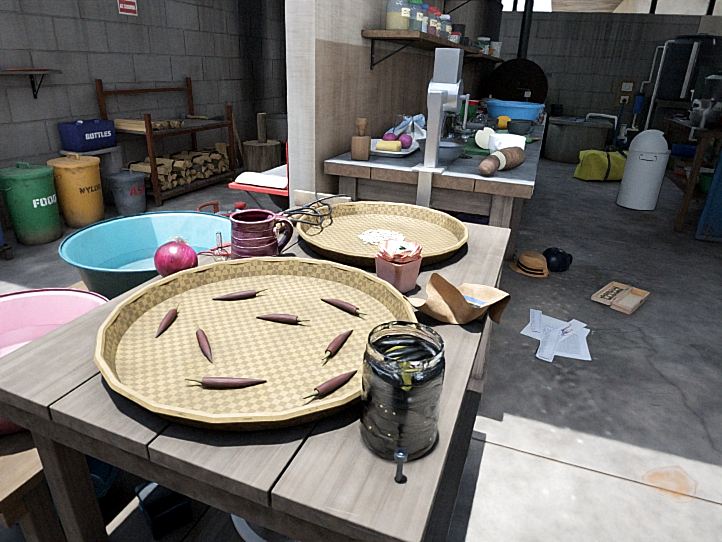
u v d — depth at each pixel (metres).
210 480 0.487
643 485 1.400
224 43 5.035
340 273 0.889
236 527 0.794
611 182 5.464
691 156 4.768
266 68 5.860
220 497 0.511
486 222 3.006
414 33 1.558
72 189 3.179
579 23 6.557
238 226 0.910
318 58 1.362
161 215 1.579
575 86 6.857
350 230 1.188
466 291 0.804
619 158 5.442
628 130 6.814
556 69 6.865
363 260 0.962
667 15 6.162
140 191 3.597
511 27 6.876
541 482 1.397
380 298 0.824
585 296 2.597
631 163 4.286
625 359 2.028
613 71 6.617
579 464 1.467
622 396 1.790
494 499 1.336
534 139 2.067
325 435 0.533
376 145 1.614
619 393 1.806
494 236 1.201
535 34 6.798
